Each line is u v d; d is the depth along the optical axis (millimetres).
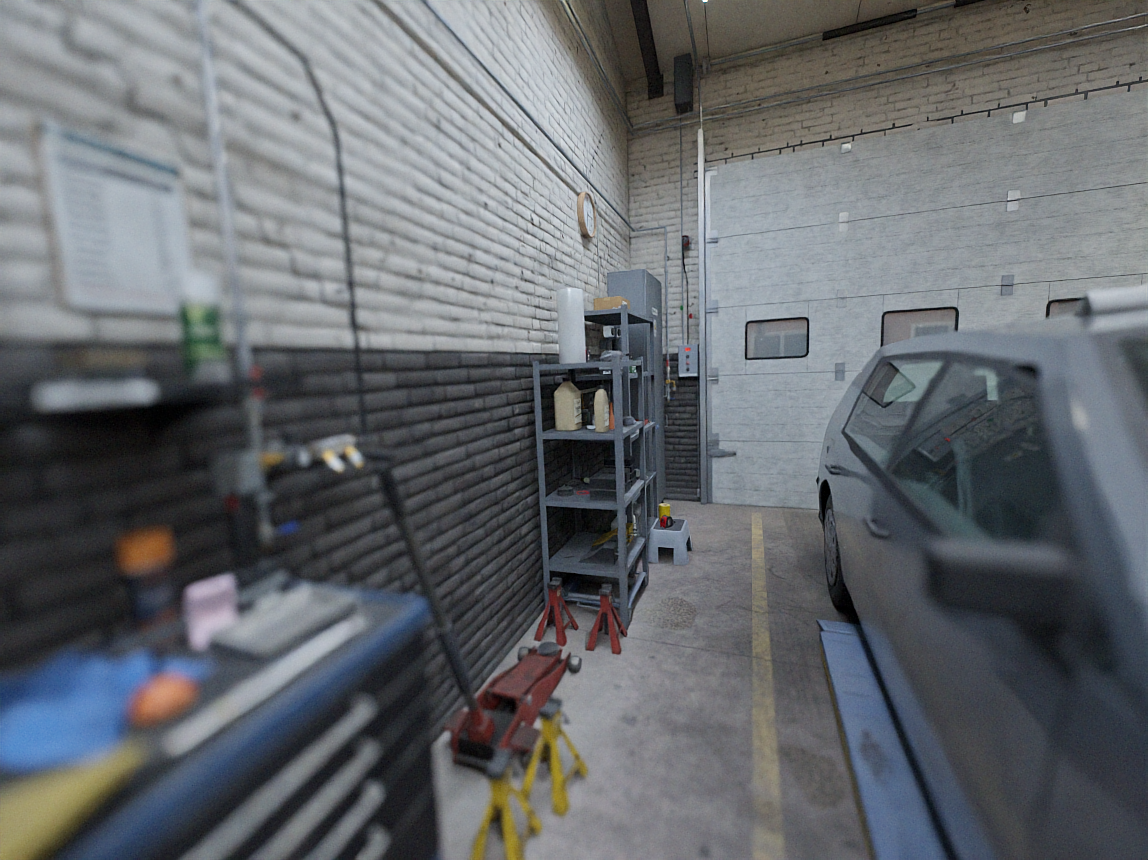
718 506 4588
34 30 803
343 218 1317
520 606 2479
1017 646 815
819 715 1873
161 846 528
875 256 3971
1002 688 838
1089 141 3457
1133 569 650
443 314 1853
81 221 851
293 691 718
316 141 1313
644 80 4425
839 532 2285
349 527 1421
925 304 3899
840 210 4015
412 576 1687
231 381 826
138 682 722
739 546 3588
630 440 3041
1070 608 712
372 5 1506
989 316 3770
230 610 907
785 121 4125
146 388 711
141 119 941
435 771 983
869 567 1704
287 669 742
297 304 1260
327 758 732
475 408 2068
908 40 3779
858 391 2498
